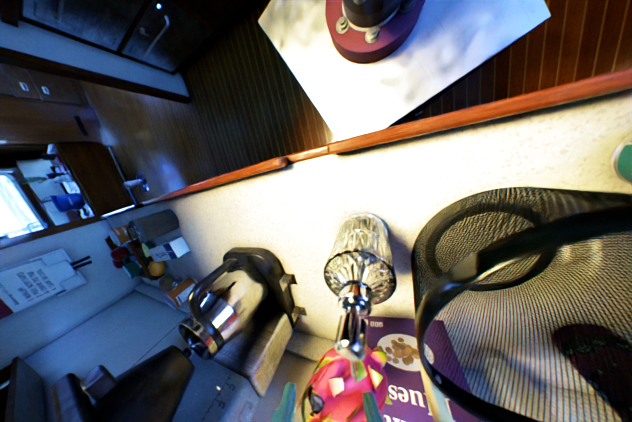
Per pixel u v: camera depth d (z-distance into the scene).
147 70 1.104
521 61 0.619
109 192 1.699
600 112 0.135
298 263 0.370
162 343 0.539
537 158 0.164
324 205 0.296
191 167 1.718
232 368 0.292
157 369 0.201
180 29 0.914
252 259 0.378
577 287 0.186
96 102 2.091
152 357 0.217
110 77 0.914
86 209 1.642
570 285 0.188
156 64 1.116
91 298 0.781
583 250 0.172
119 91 1.789
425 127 0.174
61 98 1.911
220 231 0.445
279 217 0.345
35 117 1.723
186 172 1.782
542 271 0.195
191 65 1.278
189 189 0.383
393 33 0.241
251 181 0.341
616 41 0.502
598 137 0.140
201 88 1.320
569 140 0.149
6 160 1.746
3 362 0.544
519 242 0.091
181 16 0.841
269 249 0.391
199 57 1.224
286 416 0.125
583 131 0.143
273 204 0.339
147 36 0.868
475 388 0.264
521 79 0.637
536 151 0.163
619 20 0.485
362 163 0.246
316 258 0.345
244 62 1.103
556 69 0.586
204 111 1.393
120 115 1.949
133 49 0.945
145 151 1.985
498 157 0.178
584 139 0.145
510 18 0.211
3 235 1.675
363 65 0.306
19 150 1.712
